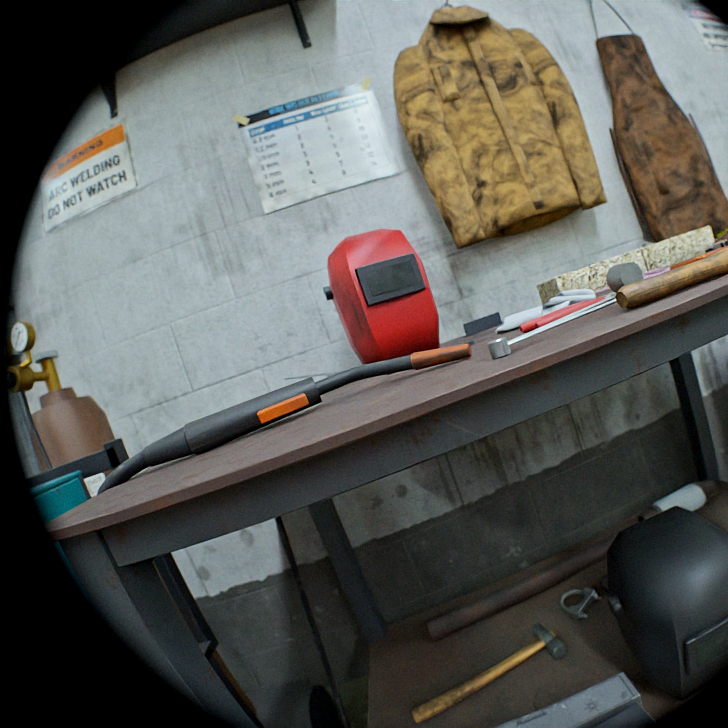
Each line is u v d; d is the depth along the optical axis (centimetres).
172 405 97.4
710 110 121.4
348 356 104.1
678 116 112.8
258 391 100.8
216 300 99.0
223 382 99.4
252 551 100.6
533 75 102.4
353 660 104.7
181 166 97.0
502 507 110.8
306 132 101.7
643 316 29.0
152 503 23.6
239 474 24.5
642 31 117.5
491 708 64.6
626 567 56.2
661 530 58.2
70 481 54.7
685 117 114.0
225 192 98.9
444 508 108.3
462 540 109.1
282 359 101.6
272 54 100.1
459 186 97.8
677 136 112.5
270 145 100.3
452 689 69.7
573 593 87.0
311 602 102.9
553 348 29.1
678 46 119.7
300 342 102.3
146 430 96.3
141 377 96.1
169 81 95.7
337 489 27.9
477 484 109.6
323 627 103.4
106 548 25.2
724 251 35.4
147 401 96.3
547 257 112.2
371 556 105.4
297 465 27.5
